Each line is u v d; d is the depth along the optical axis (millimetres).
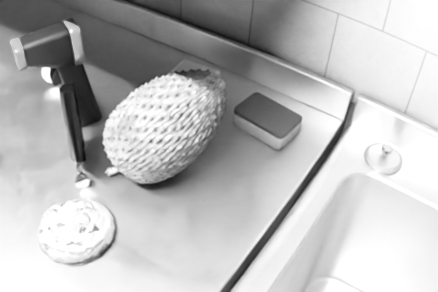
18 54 604
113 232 606
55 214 606
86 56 897
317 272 888
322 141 767
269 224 644
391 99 746
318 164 762
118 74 859
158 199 661
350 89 772
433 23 626
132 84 840
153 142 593
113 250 596
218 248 611
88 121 751
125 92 823
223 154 731
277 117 751
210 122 610
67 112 609
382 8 662
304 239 633
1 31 961
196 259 597
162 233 621
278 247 618
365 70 743
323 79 786
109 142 619
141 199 659
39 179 670
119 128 607
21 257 573
